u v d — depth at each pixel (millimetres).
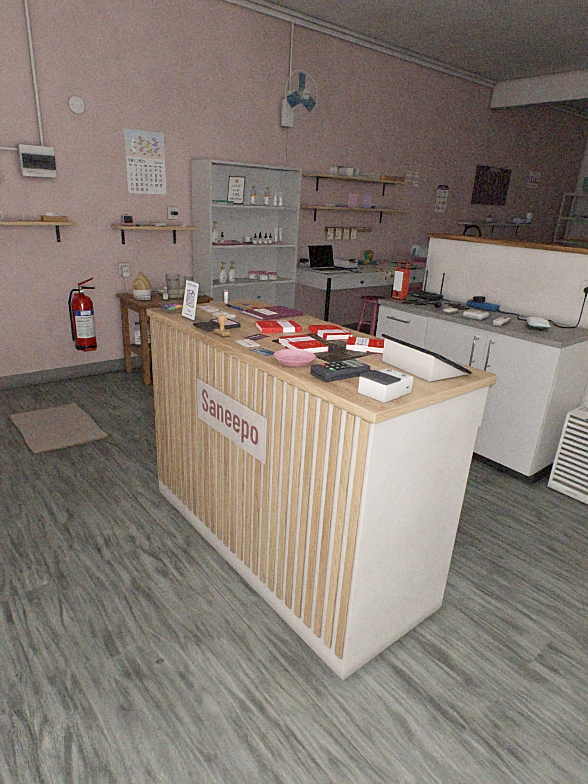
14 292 3386
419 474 1431
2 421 3067
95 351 3862
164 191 3810
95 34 3216
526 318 2702
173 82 3606
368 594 1462
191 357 1884
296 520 1554
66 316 3646
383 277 4752
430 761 1322
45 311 3546
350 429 1274
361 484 1284
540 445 2590
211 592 1842
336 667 1543
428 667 1591
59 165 3319
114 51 3313
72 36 3143
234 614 1751
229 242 4020
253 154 4183
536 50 4611
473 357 2744
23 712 1388
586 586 1975
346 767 1297
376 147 5009
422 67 5062
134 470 2613
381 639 1608
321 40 4249
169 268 4030
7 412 3191
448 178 5855
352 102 4653
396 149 5189
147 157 3654
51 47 3093
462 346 2784
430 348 2952
